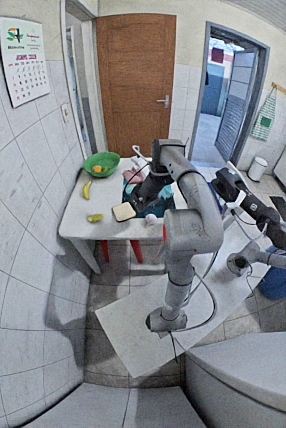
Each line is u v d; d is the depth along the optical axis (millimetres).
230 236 681
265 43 603
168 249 184
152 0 455
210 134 3312
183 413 260
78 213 783
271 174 2307
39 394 214
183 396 429
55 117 628
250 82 1246
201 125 3744
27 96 365
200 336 411
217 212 177
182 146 305
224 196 475
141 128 1696
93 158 1015
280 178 2031
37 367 314
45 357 397
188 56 1044
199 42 875
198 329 430
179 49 985
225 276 557
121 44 874
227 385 257
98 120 1614
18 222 448
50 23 232
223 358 462
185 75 1244
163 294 525
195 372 539
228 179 439
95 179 965
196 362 573
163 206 814
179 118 1705
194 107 1567
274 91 1121
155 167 360
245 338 686
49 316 549
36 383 247
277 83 1007
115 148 1909
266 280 1007
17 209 443
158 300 510
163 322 343
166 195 867
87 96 1430
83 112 1591
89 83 1227
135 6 529
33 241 536
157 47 910
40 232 593
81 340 821
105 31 726
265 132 1639
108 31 732
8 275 361
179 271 215
